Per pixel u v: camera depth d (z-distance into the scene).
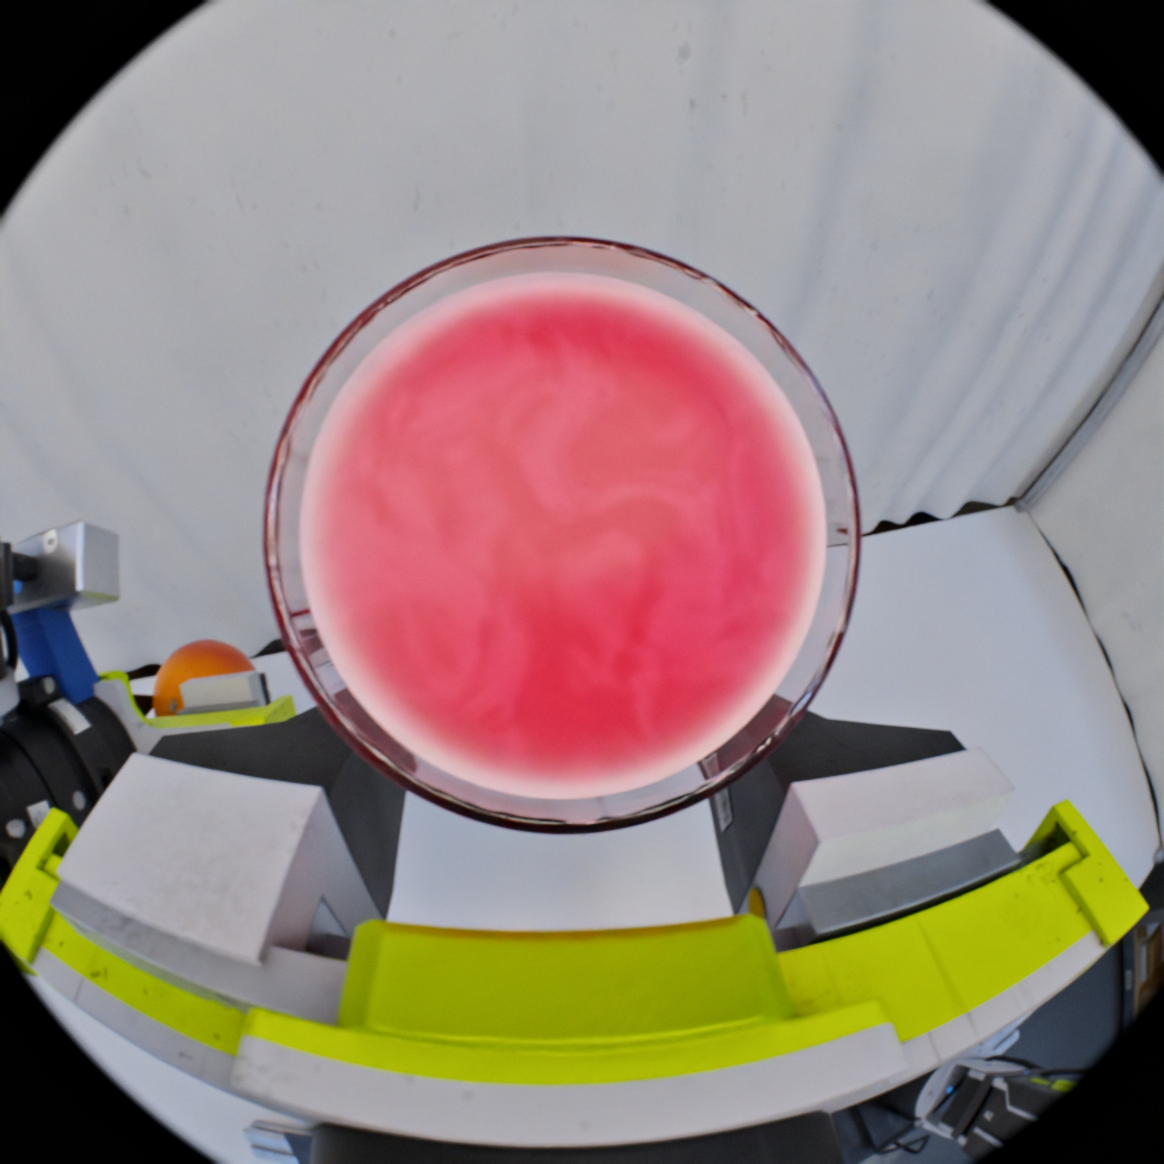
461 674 0.074
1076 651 0.574
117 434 0.238
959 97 0.165
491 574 0.075
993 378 0.431
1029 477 0.683
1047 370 0.423
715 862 0.437
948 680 0.544
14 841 0.054
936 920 0.051
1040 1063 0.595
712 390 0.080
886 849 0.058
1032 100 0.147
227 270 0.192
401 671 0.072
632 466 0.078
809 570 0.082
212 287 0.195
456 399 0.073
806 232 0.263
